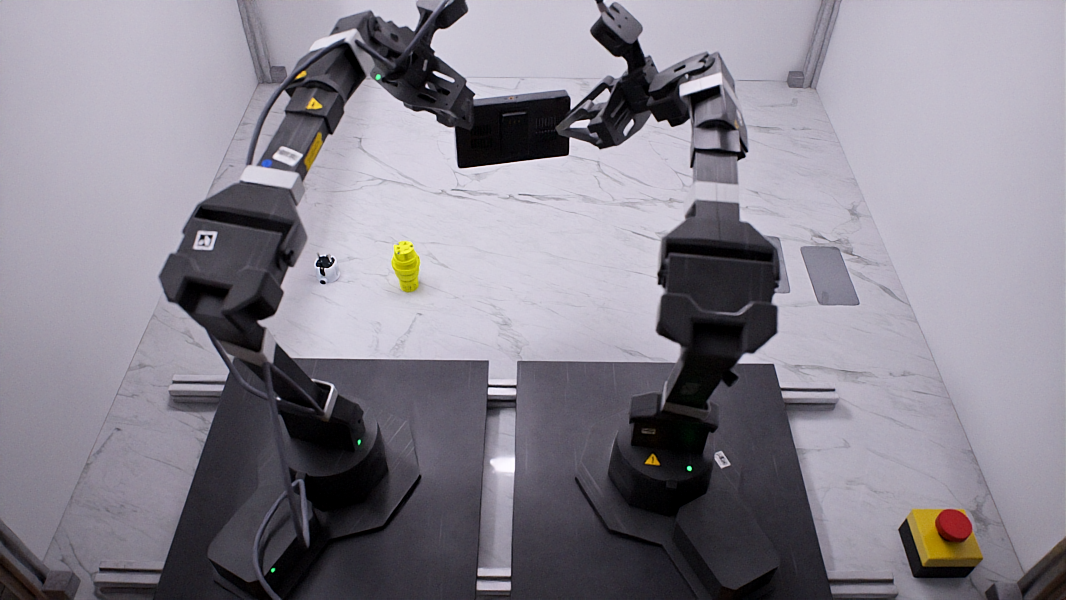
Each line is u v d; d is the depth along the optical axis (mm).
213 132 1520
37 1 967
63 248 1034
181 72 1376
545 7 1660
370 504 1001
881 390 1184
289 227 708
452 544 974
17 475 942
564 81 1771
